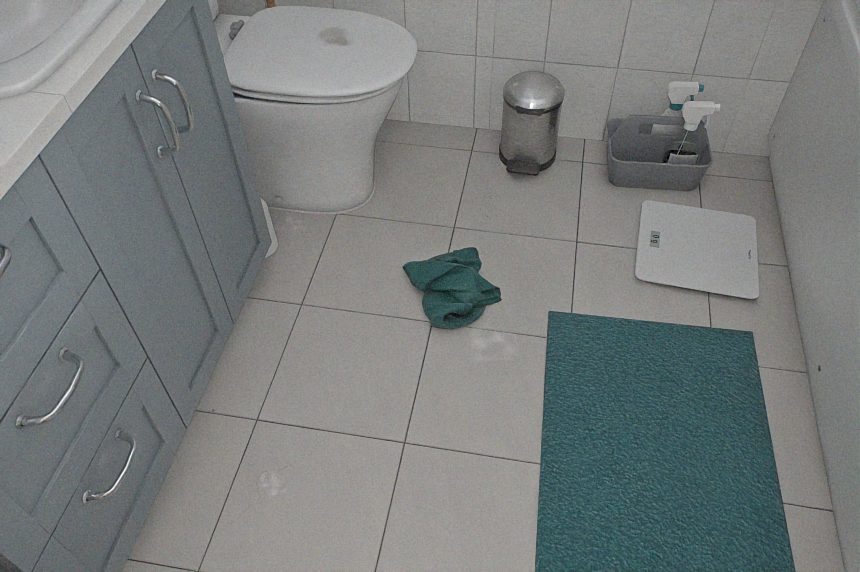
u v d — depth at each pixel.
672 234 1.934
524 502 1.478
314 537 1.436
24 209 0.931
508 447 1.558
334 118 1.715
